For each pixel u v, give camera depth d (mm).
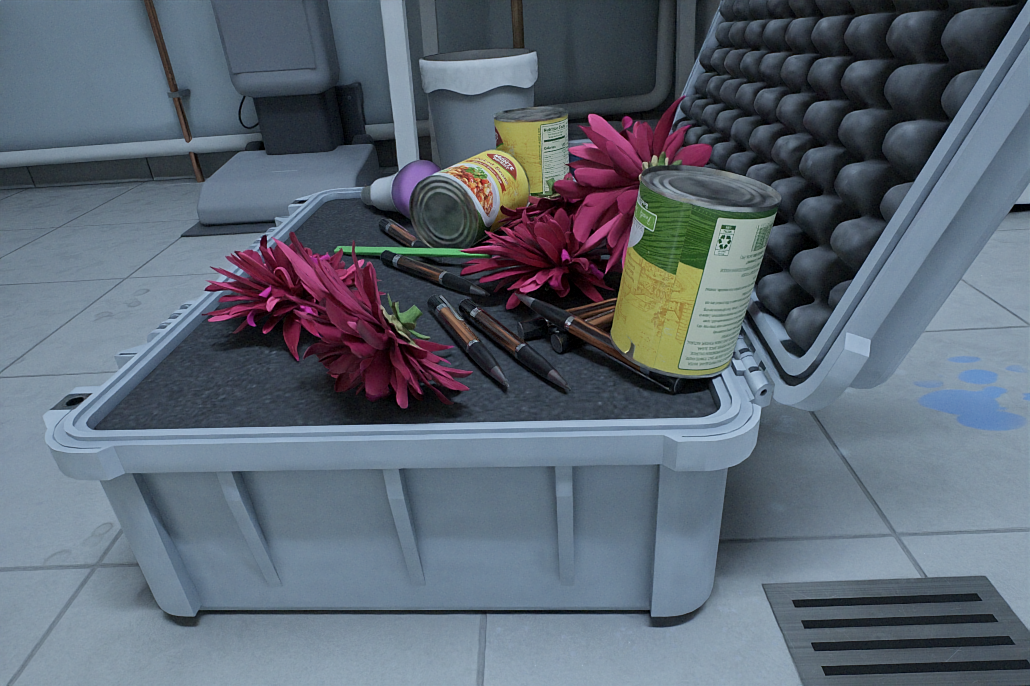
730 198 345
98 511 553
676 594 403
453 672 402
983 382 638
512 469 368
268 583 429
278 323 499
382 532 400
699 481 361
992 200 285
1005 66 257
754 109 528
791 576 450
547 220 473
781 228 400
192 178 1611
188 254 1116
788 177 447
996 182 281
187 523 404
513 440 345
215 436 359
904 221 288
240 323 504
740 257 339
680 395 381
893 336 319
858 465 545
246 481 383
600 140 452
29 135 1573
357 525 398
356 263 368
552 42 1467
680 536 379
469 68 1030
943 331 734
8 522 548
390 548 407
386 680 400
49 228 1305
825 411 614
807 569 455
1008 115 256
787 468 548
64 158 1544
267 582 428
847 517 495
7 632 449
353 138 1408
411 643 422
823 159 376
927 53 324
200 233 1199
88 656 428
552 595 423
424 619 438
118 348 819
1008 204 287
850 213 356
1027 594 426
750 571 456
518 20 1293
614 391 389
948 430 579
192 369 444
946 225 279
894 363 327
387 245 640
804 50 464
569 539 389
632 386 392
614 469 365
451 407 385
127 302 948
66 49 1481
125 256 1127
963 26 280
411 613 443
